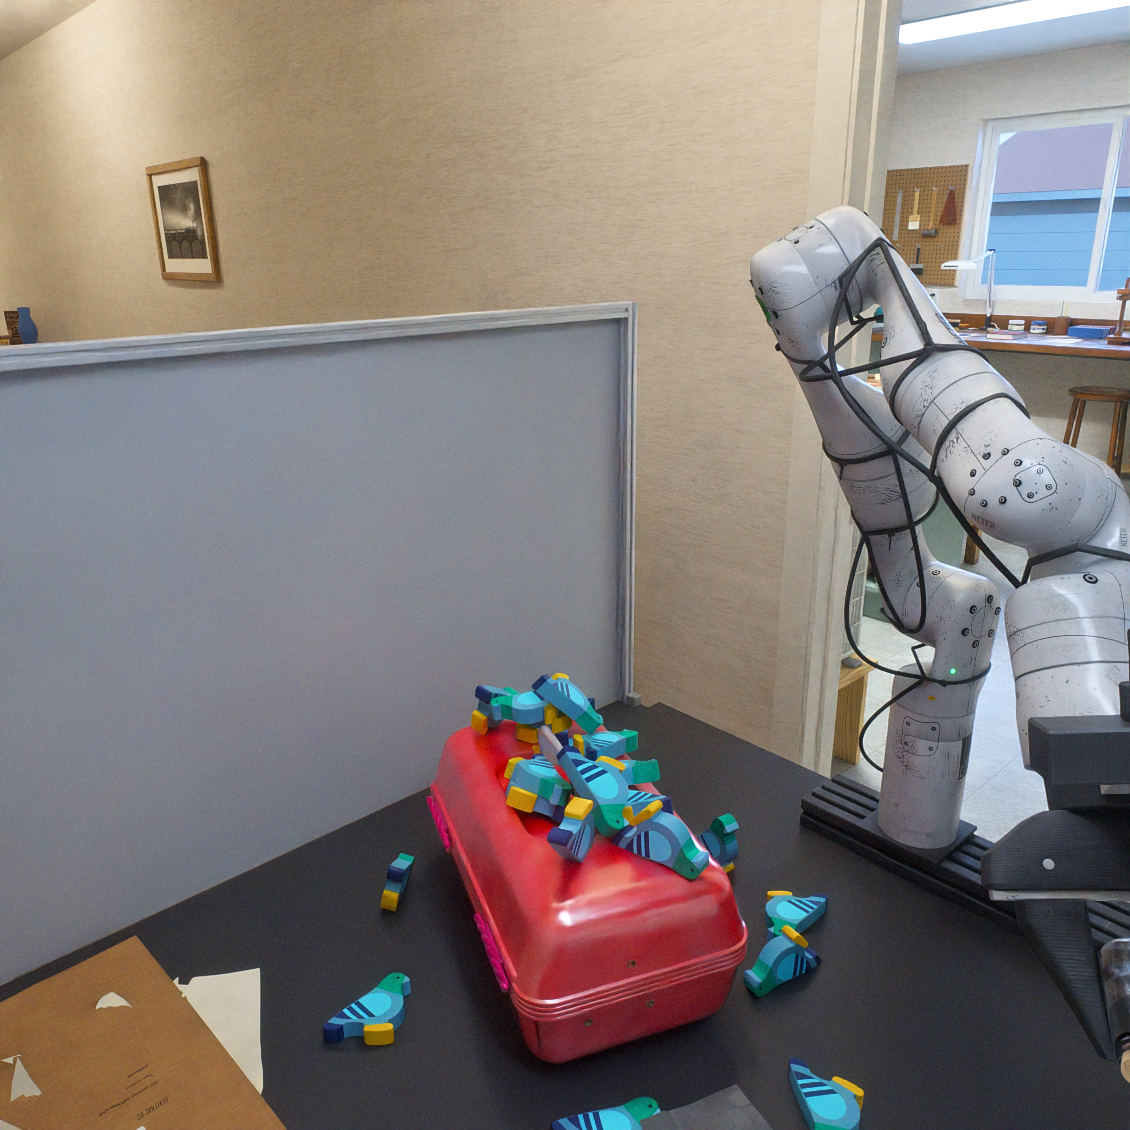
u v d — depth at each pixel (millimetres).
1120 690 429
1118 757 416
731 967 845
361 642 1164
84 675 943
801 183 1681
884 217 6179
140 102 3787
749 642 2029
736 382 1892
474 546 1253
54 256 5153
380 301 2805
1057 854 508
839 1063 853
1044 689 531
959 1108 807
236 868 1119
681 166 1868
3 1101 823
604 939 791
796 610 1901
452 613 1254
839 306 717
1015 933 1009
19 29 4355
